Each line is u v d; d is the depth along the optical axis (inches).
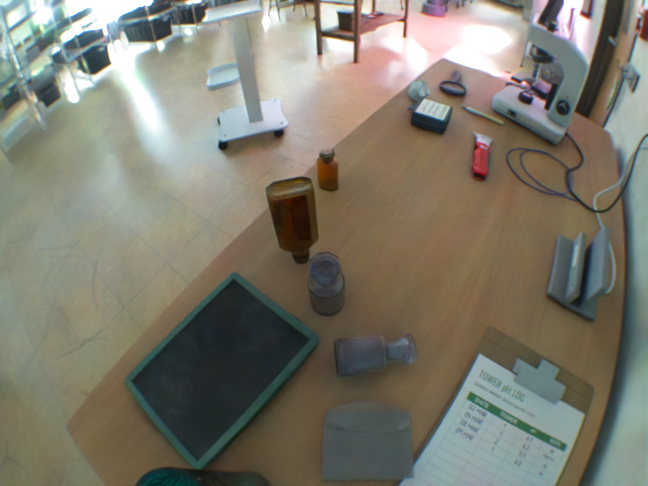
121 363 16.03
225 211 63.99
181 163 74.98
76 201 69.71
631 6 29.03
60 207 68.94
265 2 197.67
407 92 33.41
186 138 81.91
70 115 107.15
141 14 125.37
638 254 18.67
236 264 20.24
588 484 10.22
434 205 22.72
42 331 46.82
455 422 13.70
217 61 118.21
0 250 60.72
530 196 23.13
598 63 52.41
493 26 159.01
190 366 15.62
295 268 19.92
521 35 153.53
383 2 183.68
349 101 89.12
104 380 15.26
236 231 60.65
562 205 22.48
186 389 14.83
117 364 15.97
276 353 16.11
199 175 71.53
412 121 28.76
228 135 75.23
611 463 9.54
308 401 15.02
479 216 21.96
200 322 17.23
